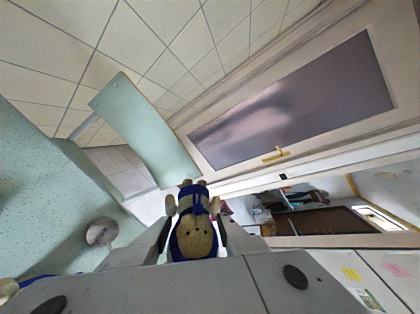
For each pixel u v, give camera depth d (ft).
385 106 2.001
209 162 3.560
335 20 1.693
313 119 2.364
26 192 0.366
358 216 9.169
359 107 2.097
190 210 0.285
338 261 2.934
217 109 2.754
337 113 2.218
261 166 3.027
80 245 0.393
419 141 1.880
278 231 10.933
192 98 2.454
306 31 1.682
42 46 0.821
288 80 2.207
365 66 1.869
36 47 0.814
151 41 1.090
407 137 1.862
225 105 2.665
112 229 0.471
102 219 0.460
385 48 1.707
